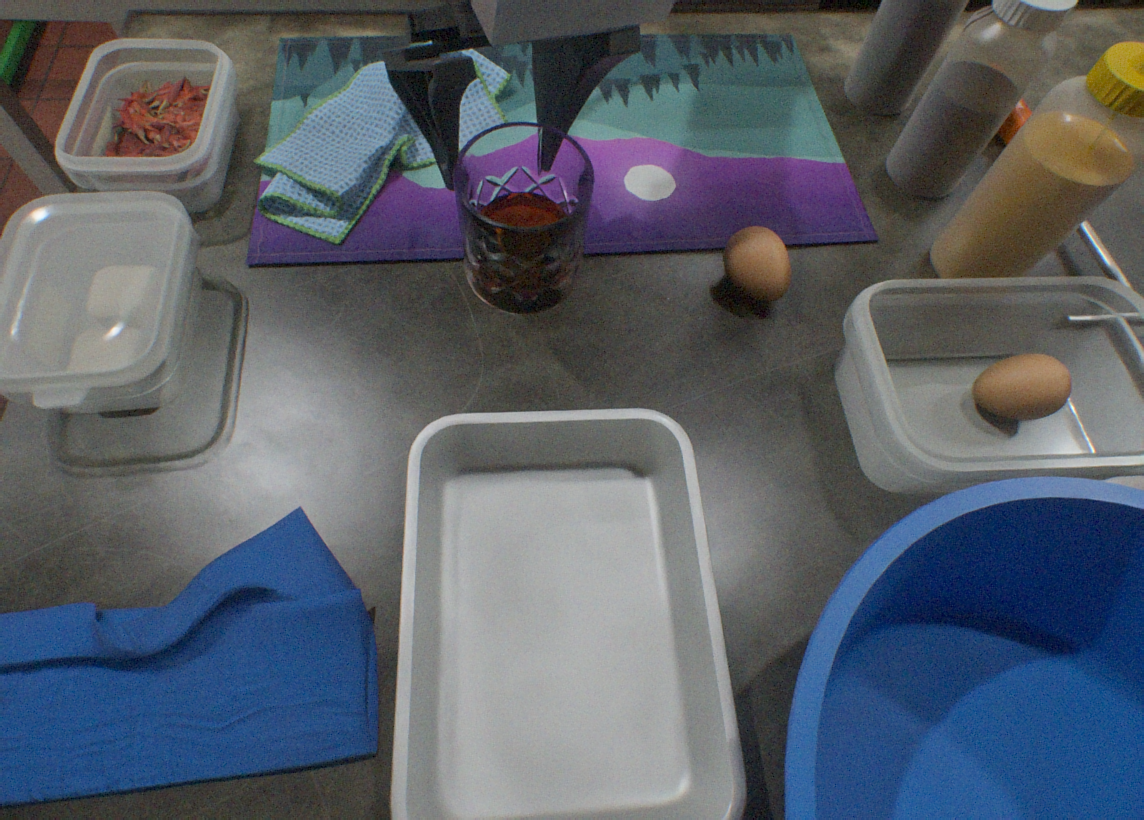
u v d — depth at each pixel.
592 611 0.385
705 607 0.348
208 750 0.342
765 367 0.471
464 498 0.413
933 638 0.387
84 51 1.758
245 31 0.615
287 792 0.336
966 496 0.314
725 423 0.449
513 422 0.392
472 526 0.405
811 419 0.454
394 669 0.366
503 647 0.373
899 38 0.549
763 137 0.579
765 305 0.497
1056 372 0.426
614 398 0.453
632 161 0.557
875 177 0.569
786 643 0.383
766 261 0.463
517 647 0.374
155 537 0.393
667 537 0.402
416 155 0.543
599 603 0.387
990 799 0.349
